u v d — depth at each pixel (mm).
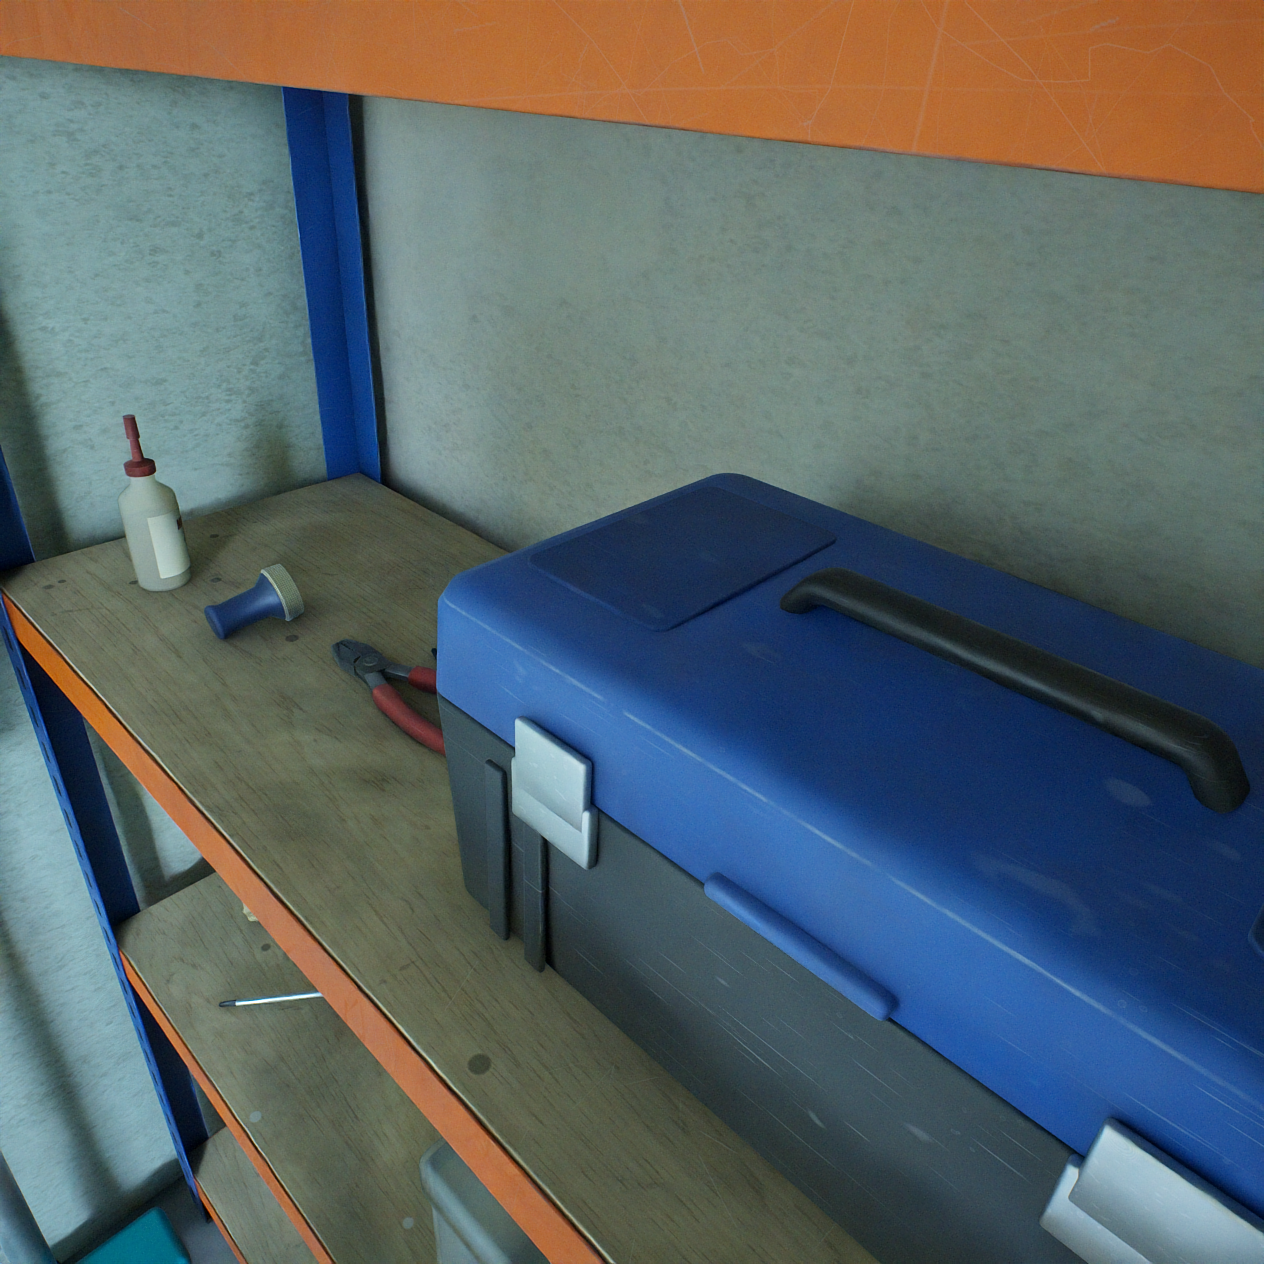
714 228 578
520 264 710
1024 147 118
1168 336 427
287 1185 733
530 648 356
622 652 345
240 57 236
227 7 233
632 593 380
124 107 714
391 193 791
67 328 744
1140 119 109
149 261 769
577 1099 385
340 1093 800
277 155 809
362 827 514
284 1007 868
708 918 328
